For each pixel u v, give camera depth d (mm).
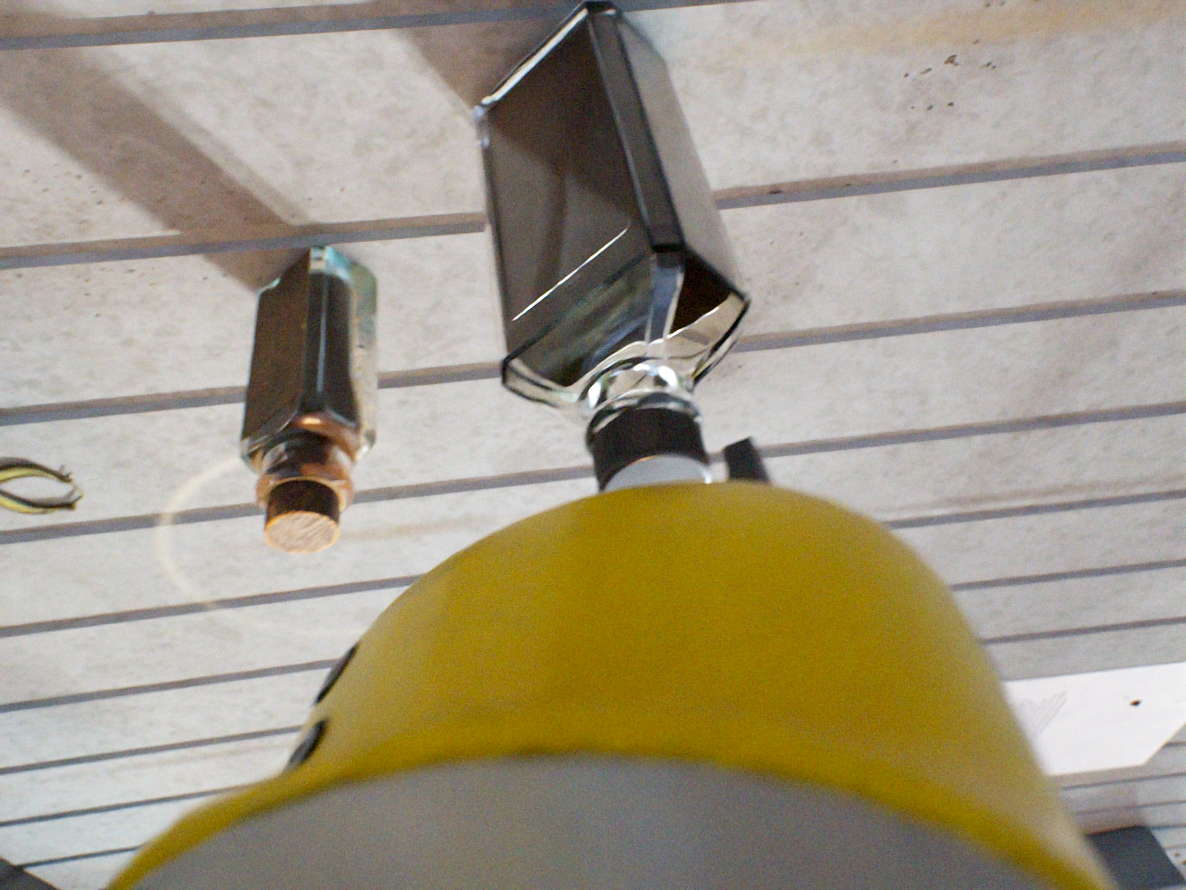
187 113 260
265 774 566
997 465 430
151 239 292
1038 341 372
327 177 279
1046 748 694
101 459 354
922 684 73
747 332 348
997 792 63
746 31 263
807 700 68
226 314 312
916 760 63
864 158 299
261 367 280
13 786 533
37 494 363
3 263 290
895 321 359
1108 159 316
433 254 304
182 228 286
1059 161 315
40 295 298
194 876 51
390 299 315
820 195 309
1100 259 345
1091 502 467
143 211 281
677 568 84
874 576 86
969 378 383
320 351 265
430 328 327
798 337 358
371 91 262
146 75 252
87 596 415
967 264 338
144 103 257
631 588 82
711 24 260
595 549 89
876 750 63
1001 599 523
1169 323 375
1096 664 600
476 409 360
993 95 289
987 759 67
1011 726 76
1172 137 309
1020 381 389
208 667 470
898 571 89
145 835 605
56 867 621
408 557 425
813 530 91
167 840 57
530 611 84
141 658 456
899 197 312
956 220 322
